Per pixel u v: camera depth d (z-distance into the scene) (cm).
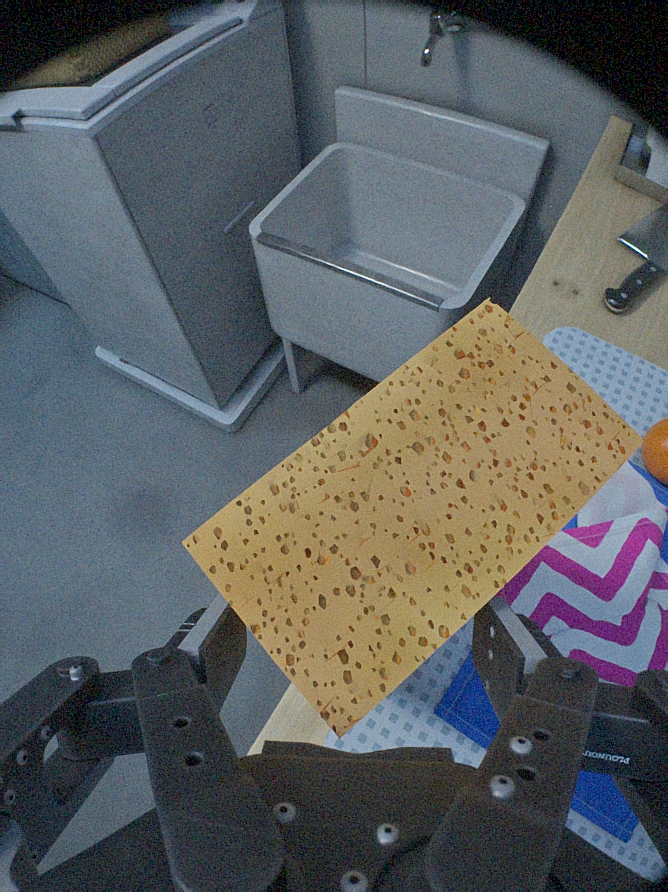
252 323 131.1
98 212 80.3
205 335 115.0
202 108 76.5
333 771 6.5
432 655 32.8
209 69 72.2
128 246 85.6
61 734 8.9
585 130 73.2
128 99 63.5
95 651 126.3
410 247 116.4
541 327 49.7
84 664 9.4
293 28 83.7
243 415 144.8
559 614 32.4
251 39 74.7
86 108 59.8
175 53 65.5
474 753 30.2
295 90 98.8
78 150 66.5
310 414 146.6
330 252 126.0
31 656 127.3
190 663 10.4
